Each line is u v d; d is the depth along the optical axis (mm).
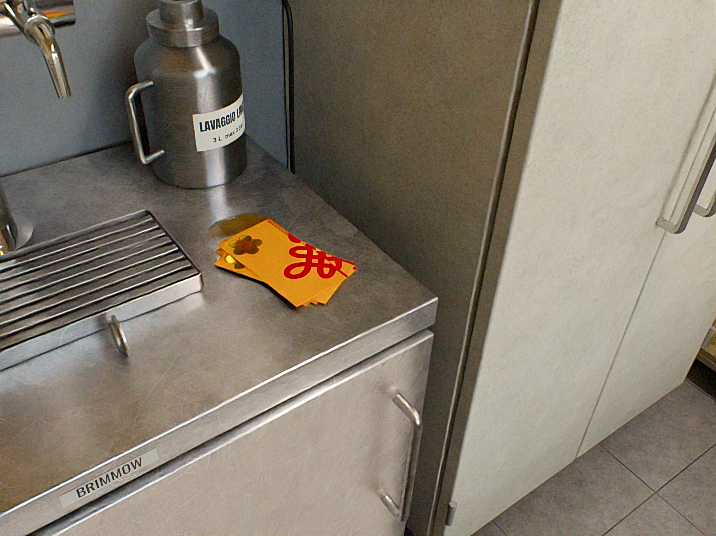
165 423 745
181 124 1012
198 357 818
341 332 858
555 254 1078
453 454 1313
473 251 1042
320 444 918
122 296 856
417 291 922
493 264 1018
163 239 946
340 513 1063
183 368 804
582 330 1311
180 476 775
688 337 1742
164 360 813
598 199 1064
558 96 855
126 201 1056
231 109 1035
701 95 1077
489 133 926
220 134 1041
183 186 1081
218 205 1057
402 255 1208
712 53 1025
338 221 1036
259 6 1219
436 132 1015
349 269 943
